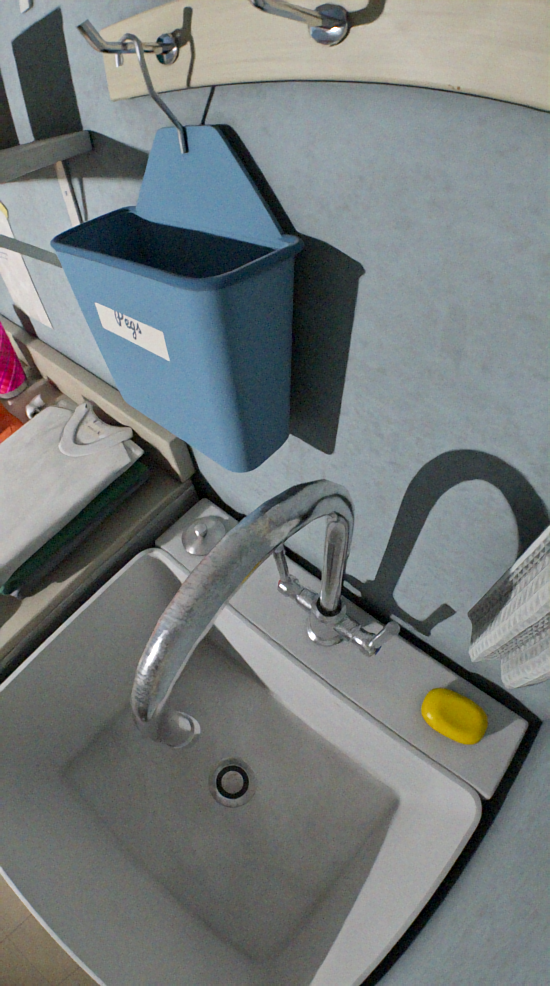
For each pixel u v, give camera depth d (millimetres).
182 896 539
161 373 289
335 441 358
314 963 377
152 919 447
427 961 262
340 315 260
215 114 199
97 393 624
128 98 218
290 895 547
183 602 176
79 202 345
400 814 588
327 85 154
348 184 191
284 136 189
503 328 196
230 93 182
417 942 306
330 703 514
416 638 528
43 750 588
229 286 201
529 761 416
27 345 733
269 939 499
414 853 438
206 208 247
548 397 204
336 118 166
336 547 321
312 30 121
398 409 285
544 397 206
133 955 342
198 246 279
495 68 101
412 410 277
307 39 127
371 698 469
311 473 421
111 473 548
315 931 466
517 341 195
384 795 645
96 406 664
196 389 271
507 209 153
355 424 326
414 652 501
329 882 560
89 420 629
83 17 168
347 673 487
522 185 141
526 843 299
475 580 359
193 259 292
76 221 364
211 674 778
